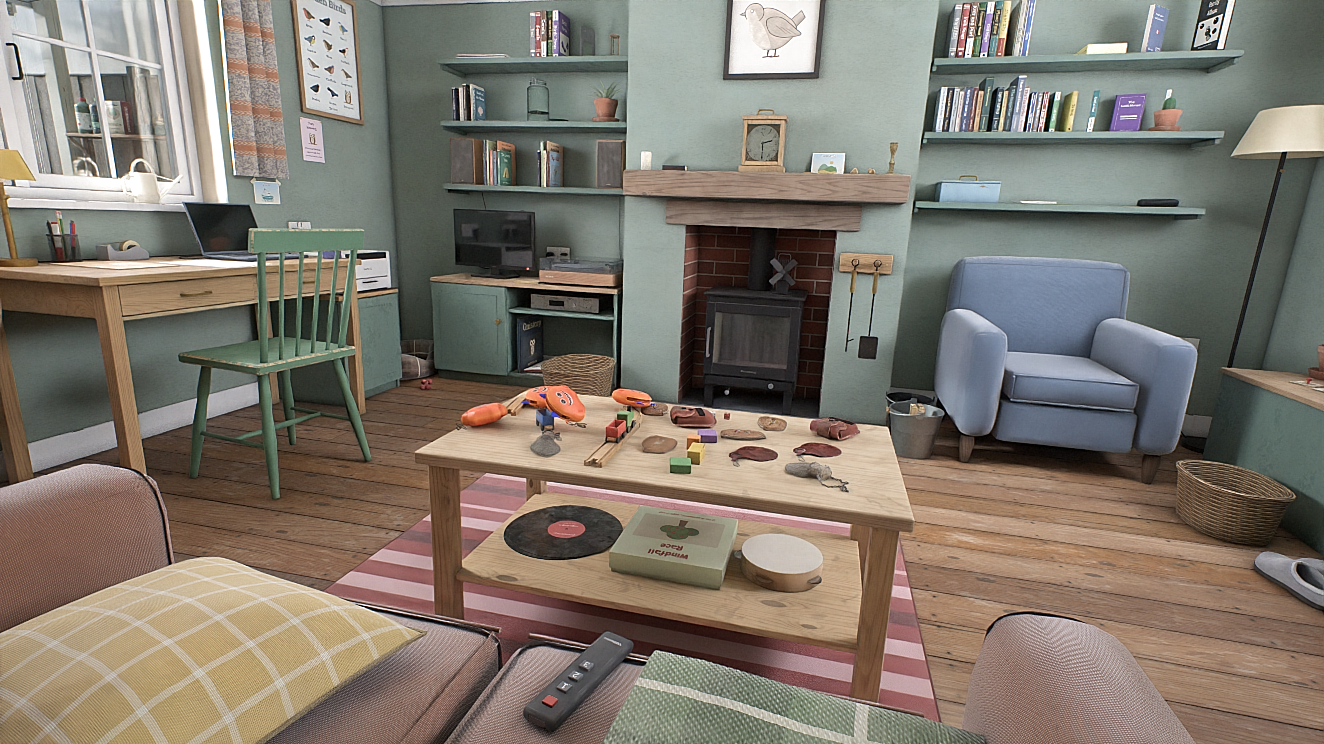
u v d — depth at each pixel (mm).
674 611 1418
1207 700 1449
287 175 3200
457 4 3788
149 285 2137
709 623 1397
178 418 2890
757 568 1524
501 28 3755
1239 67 2983
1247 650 1631
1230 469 2391
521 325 3731
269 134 3074
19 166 2098
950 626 1668
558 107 3772
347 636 763
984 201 3160
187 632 682
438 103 3945
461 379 3879
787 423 1741
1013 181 3291
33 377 2362
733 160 3214
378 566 1831
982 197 3159
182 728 613
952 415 2871
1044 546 2113
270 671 688
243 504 2191
